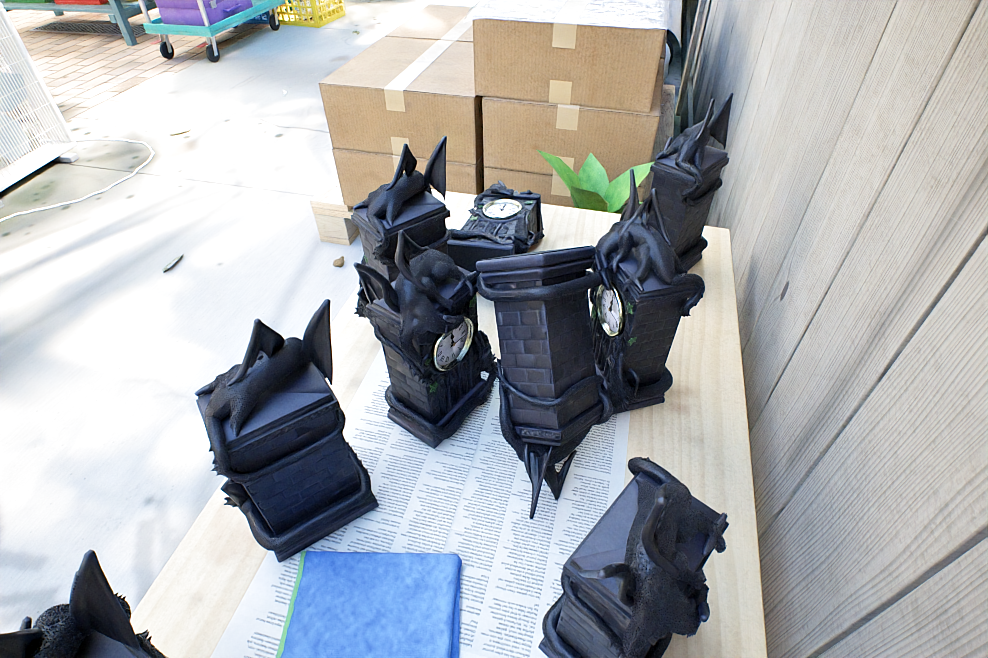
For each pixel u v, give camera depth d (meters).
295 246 1.638
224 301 1.454
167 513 1.010
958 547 0.288
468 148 1.325
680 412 0.575
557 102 1.198
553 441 0.458
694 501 0.322
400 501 0.500
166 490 1.045
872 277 0.437
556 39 1.109
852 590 0.383
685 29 2.958
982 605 0.262
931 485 0.318
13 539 0.968
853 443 0.422
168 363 1.289
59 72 2.822
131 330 1.372
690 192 0.623
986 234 0.312
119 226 1.724
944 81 0.375
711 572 0.452
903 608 0.323
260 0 3.251
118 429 1.149
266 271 1.549
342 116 1.350
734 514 0.490
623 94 1.151
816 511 0.464
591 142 1.232
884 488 0.367
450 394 0.536
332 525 0.472
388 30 3.303
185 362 1.291
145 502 1.026
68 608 0.258
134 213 1.780
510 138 1.275
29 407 1.190
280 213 1.774
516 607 0.433
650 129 1.179
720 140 0.657
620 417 0.570
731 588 0.443
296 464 0.406
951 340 0.324
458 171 1.370
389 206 0.536
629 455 0.536
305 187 1.898
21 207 1.816
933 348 0.340
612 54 1.103
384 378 0.609
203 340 1.346
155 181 1.937
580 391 0.486
